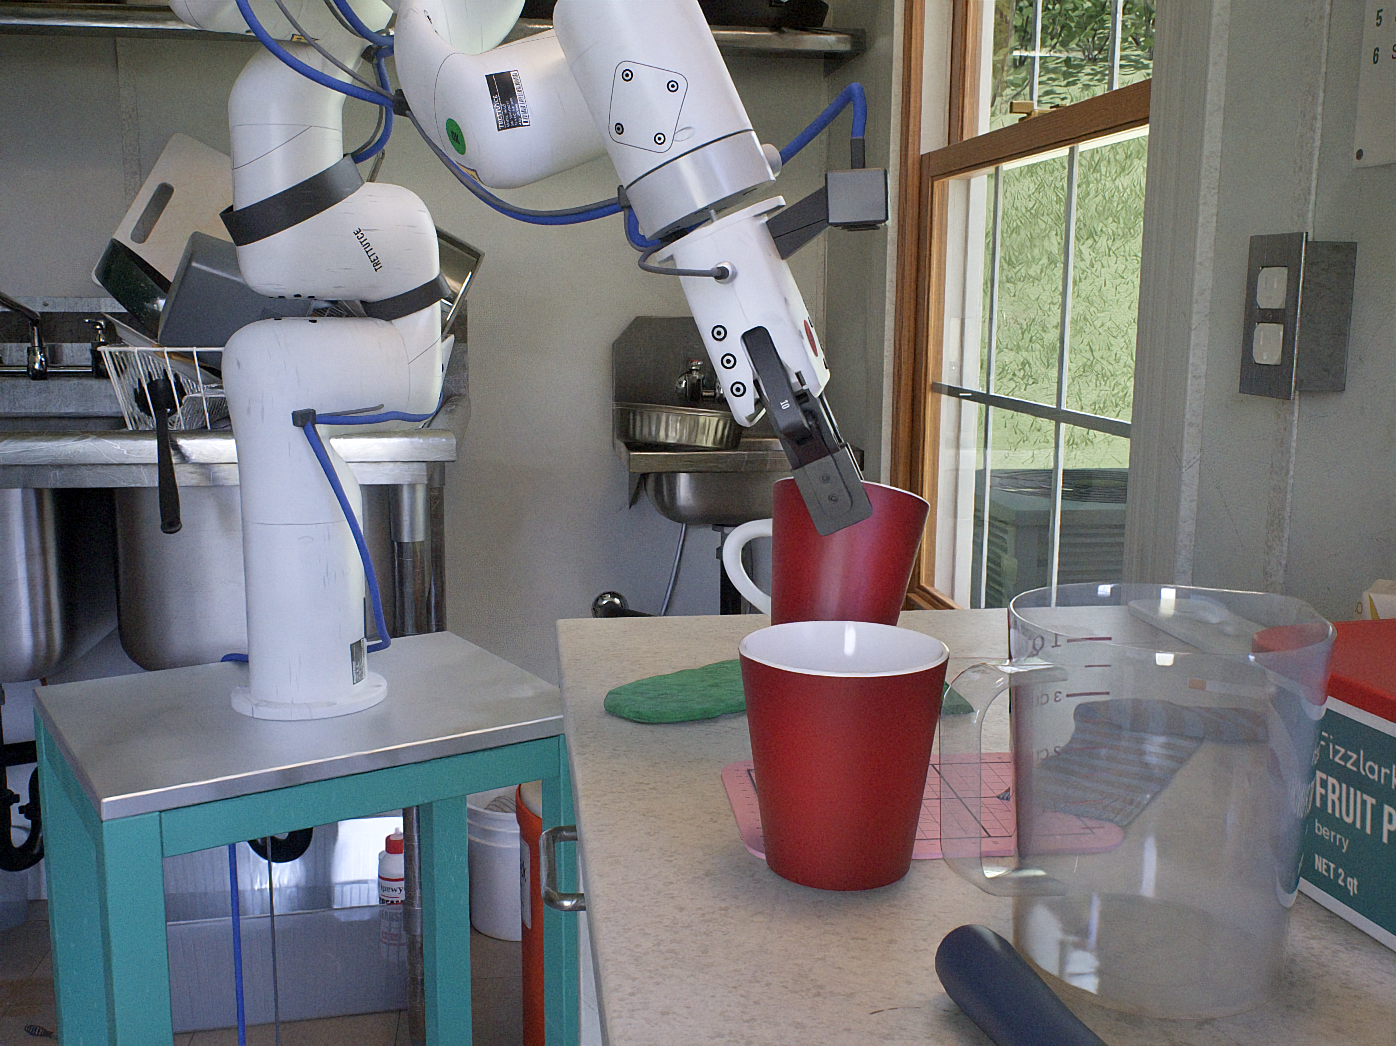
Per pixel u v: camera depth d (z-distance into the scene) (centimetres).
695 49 69.1
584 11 68.5
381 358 109.3
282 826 98.5
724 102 69.7
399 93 82.2
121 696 114.2
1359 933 55.1
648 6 68.1
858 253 228.8
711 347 69.4
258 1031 208.0
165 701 112.9
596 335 250.0
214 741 103.0
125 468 178.8
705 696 84.3
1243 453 108.8
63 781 106.5
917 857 61.9
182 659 186.2
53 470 177.6
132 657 186.8
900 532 74.9
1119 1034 47.4
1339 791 55.4
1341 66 95.2
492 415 249.9
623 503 255.8
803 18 221.8
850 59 227.6
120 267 194.1
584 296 248.6
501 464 251.6
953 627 105.4
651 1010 48.8
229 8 94.5
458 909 138.3
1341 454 95.9
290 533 107.1
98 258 236.6
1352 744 54.3
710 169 69.0
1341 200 95.4
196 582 184.0
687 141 68.8
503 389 249.4
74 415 228.2
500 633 256.7
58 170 233.4
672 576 255.5
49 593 183.0
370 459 178.5
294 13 97.7
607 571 257.5
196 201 230.6
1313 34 97.7
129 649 185.8
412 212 109.8
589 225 246.6
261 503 107.1
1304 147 99.0
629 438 220.3
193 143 231.6
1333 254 93.6
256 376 104.3
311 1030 208.4
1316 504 99.0
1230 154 110.1
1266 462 105.5
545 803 113.6
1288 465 101.7
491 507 252.6
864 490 73.5
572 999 114.3
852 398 234.3
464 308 245.7
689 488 224.5
